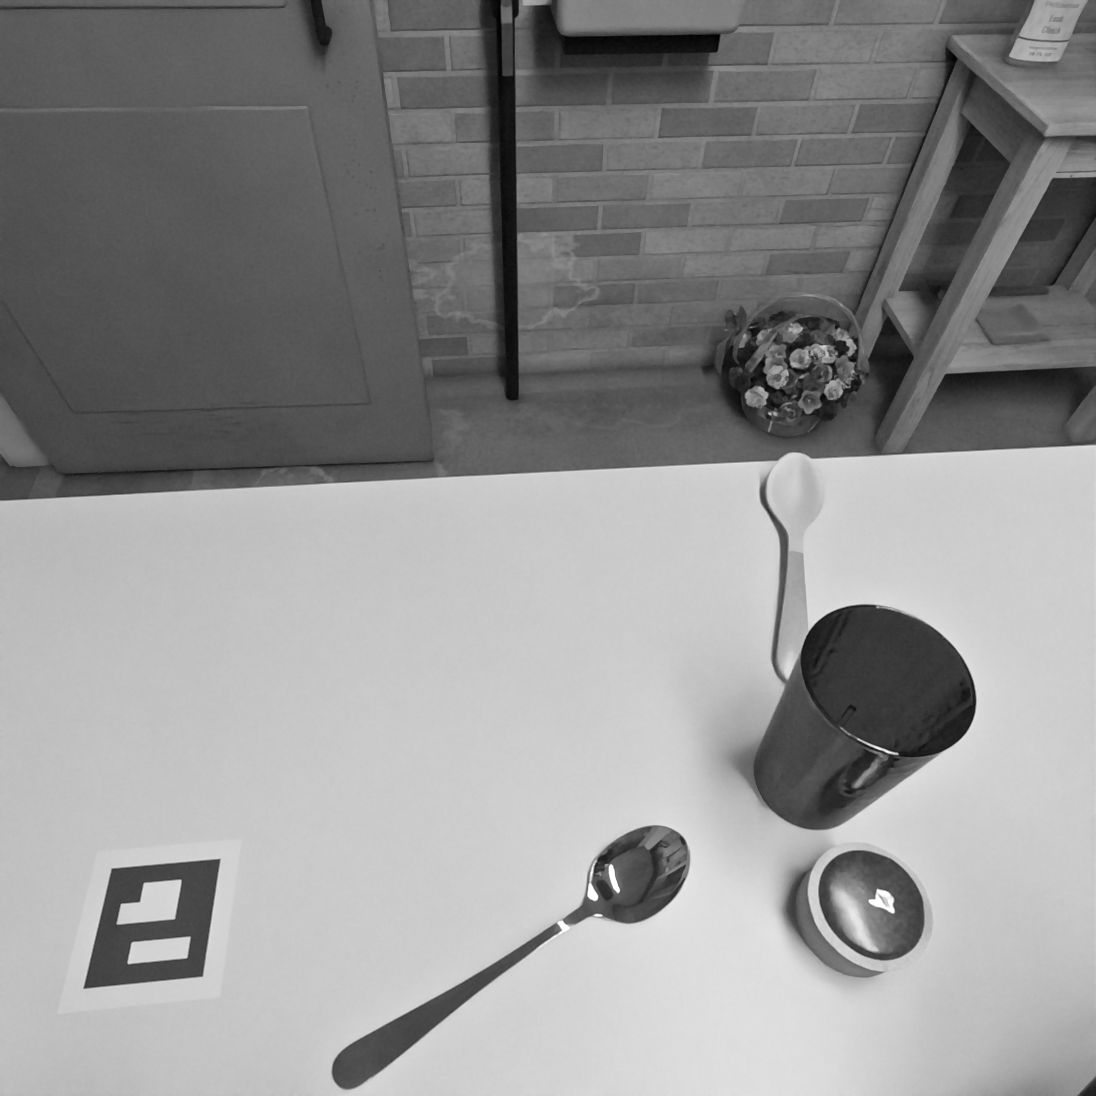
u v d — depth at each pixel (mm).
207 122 1198
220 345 1533
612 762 466
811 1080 369
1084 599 548
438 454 1875
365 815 443
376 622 524
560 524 580
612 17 1251
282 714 481
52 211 1293
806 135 1626
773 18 1442
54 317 1455
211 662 502
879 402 2029
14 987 386
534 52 1447
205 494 591
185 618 522
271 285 1434
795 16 1443
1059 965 402
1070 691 502
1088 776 467
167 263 1383
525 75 1478
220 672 498
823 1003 389
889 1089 368
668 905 417
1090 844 441
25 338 1492
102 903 410
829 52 1500
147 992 385
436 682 497
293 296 1456
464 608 532
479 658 508
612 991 391
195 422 1695
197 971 392
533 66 1466
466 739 473
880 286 1861
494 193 1659
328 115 1206
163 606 528
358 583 543
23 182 1251
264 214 1323
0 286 1396
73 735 469
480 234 1732
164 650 507
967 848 439
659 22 1264
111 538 563
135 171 1250
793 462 600
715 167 1663
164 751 464
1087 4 1478
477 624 524
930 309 1866
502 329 1945
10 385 1579
